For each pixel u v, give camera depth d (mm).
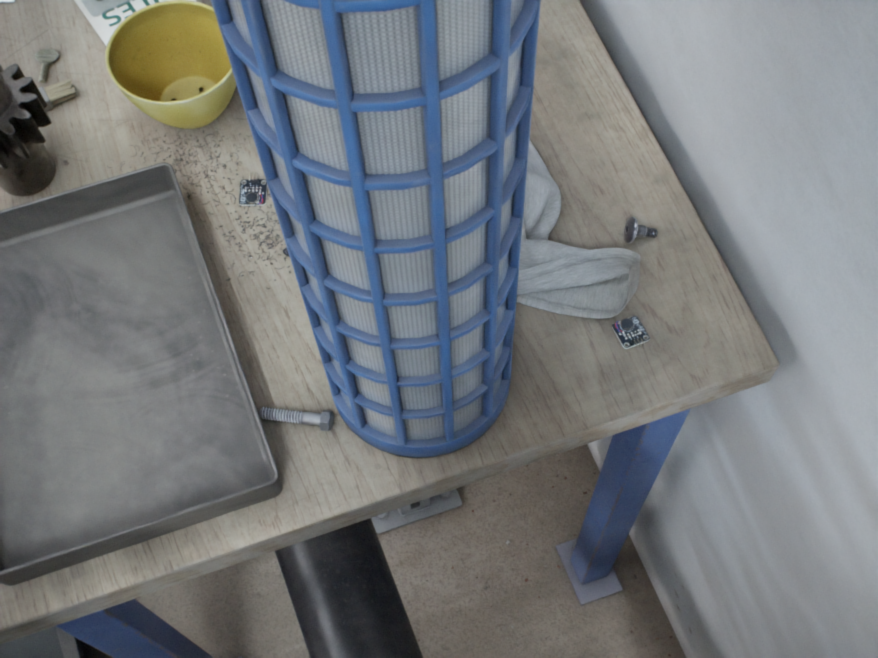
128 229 923
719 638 1385
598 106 965
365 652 1215
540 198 900
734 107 842
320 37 417
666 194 929
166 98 971
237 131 962
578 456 1699
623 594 1617
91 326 889
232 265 911
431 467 841
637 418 866
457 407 765
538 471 1691
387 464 843
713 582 1326
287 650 1595
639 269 903
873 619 926
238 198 936
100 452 848
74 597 808
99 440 851
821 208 770
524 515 1665
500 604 1614
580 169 940
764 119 803
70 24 1010
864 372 793
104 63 993
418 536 1656
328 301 632
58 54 997
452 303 630
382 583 1263
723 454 1135
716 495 1202
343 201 525
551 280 886
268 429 855
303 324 889
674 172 939
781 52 748
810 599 1046
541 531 1655
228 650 1597
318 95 445
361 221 526
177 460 844
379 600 1248
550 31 997
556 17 1003
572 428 851
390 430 810
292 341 884
